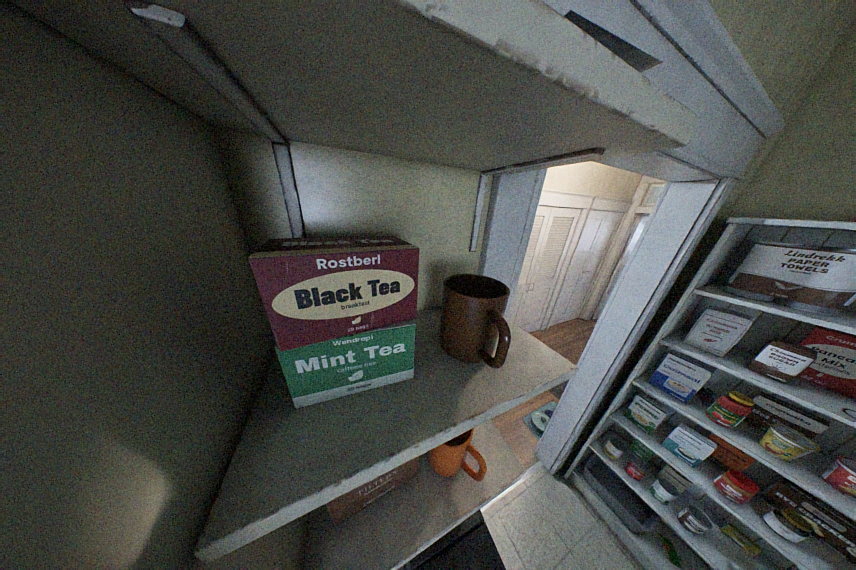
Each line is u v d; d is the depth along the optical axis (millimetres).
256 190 202
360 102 113
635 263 920
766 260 709
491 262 356
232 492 124
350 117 134
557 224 2471
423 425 168
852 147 674
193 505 111
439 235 312
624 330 986
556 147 170
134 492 84
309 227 234
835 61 682
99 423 76
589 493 1349
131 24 69
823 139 712
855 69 658
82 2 62
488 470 341
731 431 816
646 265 887
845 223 560
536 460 1570
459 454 300
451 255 337
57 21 70
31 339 62
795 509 773
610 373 1067
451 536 434
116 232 90
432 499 303
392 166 246
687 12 301
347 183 233
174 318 114
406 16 60
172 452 103
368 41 70
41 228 67
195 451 117
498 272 374
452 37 67
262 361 213
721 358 824
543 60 79
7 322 59
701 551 896
